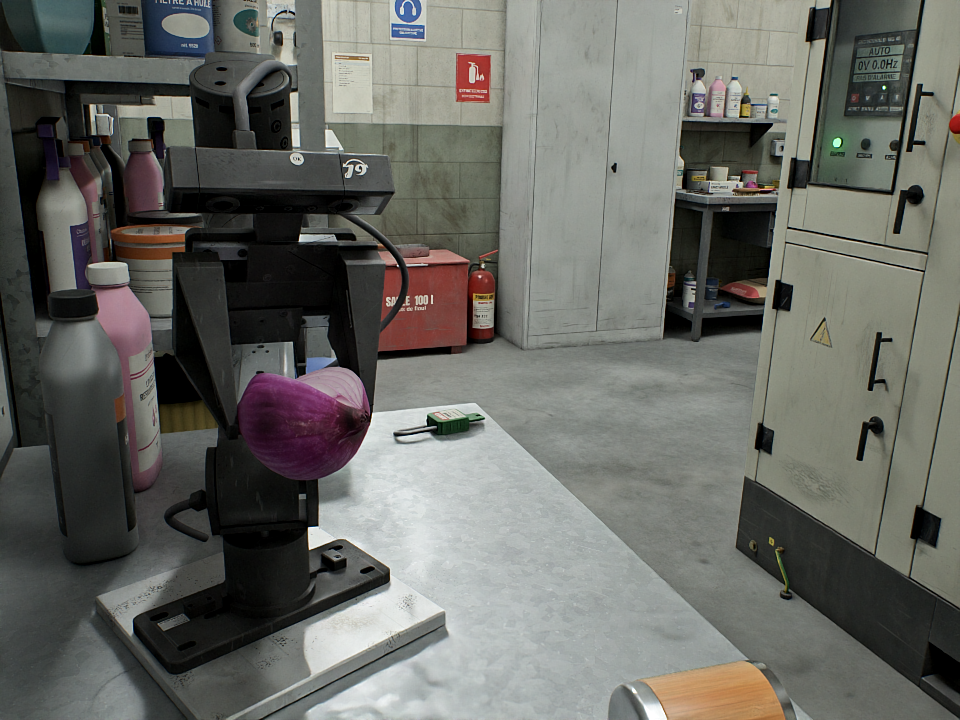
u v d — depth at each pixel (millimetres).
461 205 4693
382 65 4338
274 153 458
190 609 612
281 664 581
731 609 2192
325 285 519
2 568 719
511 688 583
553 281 4554
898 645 1947
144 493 866
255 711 541
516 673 599
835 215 2033
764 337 2314
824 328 2096
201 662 578
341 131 4356
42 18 1046
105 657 605
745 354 4639
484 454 989
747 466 2427
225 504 572
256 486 575
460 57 4465
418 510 844
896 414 1903
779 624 2131
